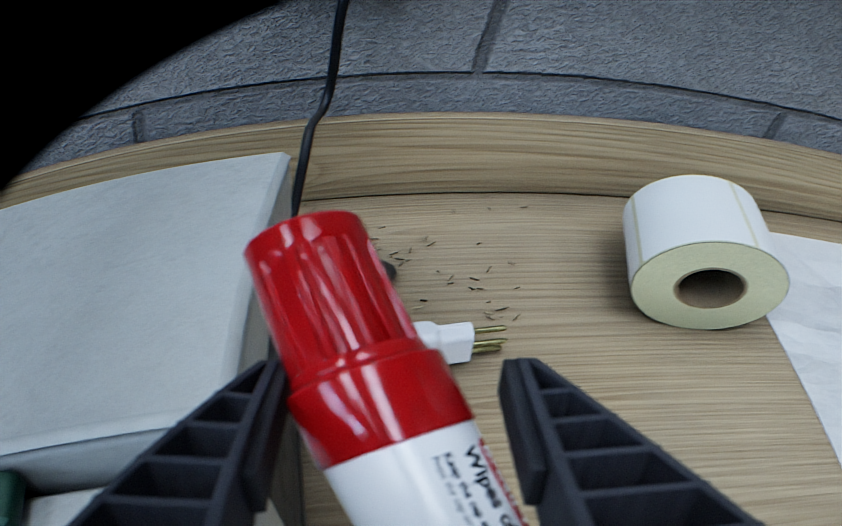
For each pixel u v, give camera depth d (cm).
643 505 7.9
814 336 43.3
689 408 36.8
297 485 25.4
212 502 6.1
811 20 31.3
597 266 41.5
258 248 7.4
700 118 43.0
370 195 40.3
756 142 42.6
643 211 36.2
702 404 37.2
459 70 32.9
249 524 7.3
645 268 34.3
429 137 35.8
